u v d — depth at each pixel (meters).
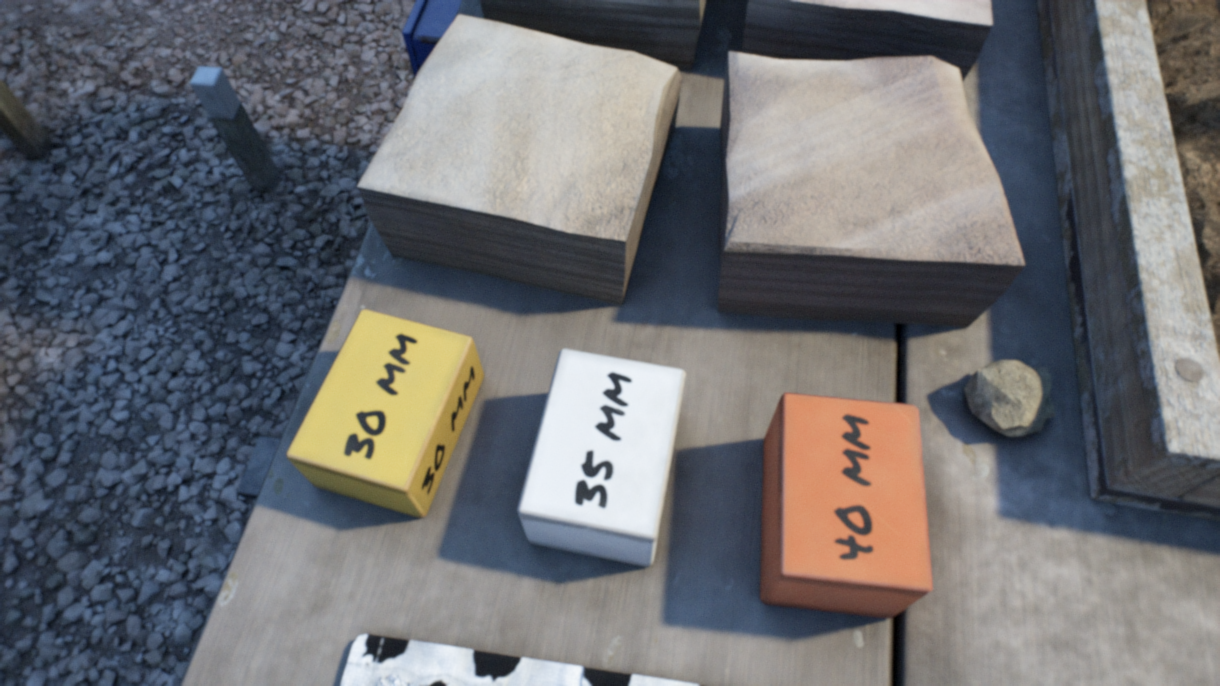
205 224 1.343
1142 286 0.278
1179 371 0.261
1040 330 0.323
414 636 0.268
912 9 0.350
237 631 0.269
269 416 1.174
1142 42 0.336
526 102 0.322
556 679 0.257
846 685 0.259
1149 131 0.312
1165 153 0.306
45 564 1.074
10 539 1.091
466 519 0.287
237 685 0.261
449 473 0.296
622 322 0.326
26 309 1.270
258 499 0.292
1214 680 0.259
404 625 0.270
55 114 1.472
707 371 0.315
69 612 1.034
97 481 1.122
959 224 0.288
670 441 0.264
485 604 0.273
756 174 0.301
